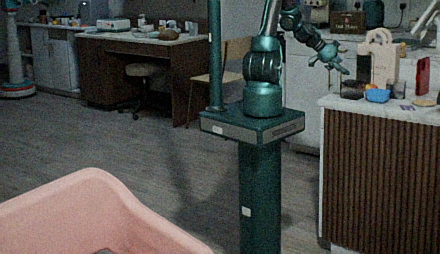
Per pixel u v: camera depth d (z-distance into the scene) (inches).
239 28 179.41
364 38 128.76
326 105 91.11
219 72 79.10
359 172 88.80
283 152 149.84
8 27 221.95
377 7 139.84
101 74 195.69
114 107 200.73
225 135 76.15
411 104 86.89
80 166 144.05
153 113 194.75
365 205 89.16
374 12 139.89
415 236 84.09
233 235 104.41
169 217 112.83
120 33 197.80
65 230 57.52
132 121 185.31
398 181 84.40
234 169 138.42
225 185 128.45
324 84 138.65
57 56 221.78
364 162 87.77
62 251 57.25
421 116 80.77
